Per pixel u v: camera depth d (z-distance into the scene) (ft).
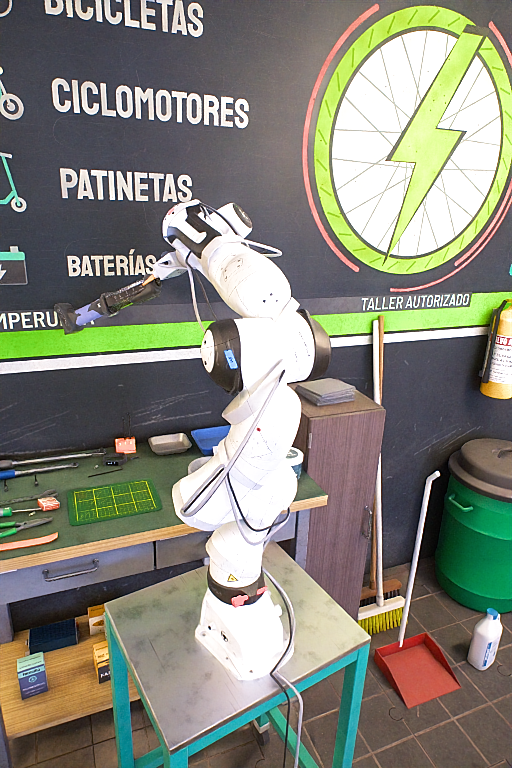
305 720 5.608
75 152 4.500
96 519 4.286
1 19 4.005
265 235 5.411
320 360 2.682
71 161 4.512
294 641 3.532
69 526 4.197
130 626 3.606
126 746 4.255
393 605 6.790
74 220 4.680
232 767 5.118
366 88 5.277
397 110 5.485
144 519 4.324
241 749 5.288
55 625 5.747
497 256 6.694
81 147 4.504
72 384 5.180
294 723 5.571
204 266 3.049
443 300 6.601
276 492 3.239
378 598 6.743
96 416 5.389
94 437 5.459
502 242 6.646
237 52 4.713
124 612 3.725
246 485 2.899
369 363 6.501
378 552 6.659
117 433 5.542
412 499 7.672
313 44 4.939
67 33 4.191
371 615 6.669
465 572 7.065
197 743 2.931
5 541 3.990
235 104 4.855
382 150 5.577
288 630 3.620
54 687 5.176
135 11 4.314
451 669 6.184
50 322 4.898
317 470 5.397
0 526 4.124
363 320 6.243
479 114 5.875
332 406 5.487
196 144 4.850
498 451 7.079
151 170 4.780
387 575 7.845
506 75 5.834
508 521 6.546
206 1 4.483
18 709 4.943
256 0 4.627
